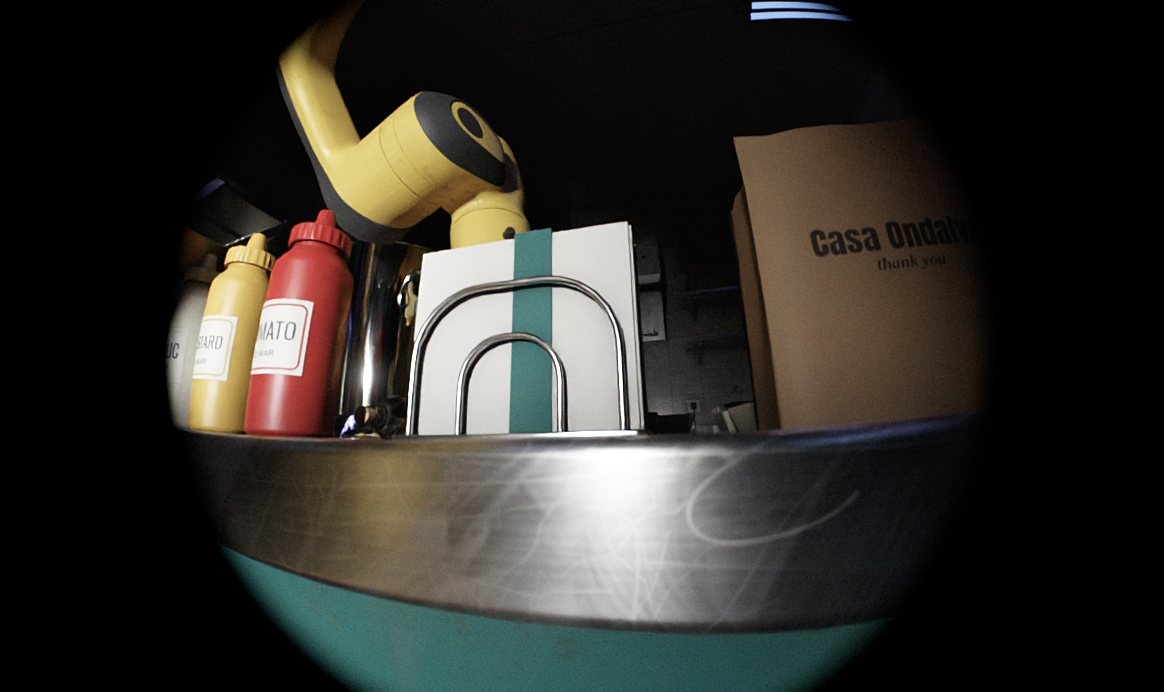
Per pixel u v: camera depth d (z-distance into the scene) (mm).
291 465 82
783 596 54
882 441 56
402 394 400
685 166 2496
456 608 65
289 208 2702
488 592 64
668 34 1584
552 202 2538
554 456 68
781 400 163
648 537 61
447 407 212
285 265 228
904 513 52
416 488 73
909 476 53
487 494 69
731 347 2413
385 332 404
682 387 2430
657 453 64
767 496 58
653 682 78
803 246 176
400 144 295
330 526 76
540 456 69
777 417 174
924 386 145
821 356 162
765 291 177
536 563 64
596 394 194
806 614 52
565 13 1483
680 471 62
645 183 2671
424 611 95
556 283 216
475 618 92
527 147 2300
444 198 345
